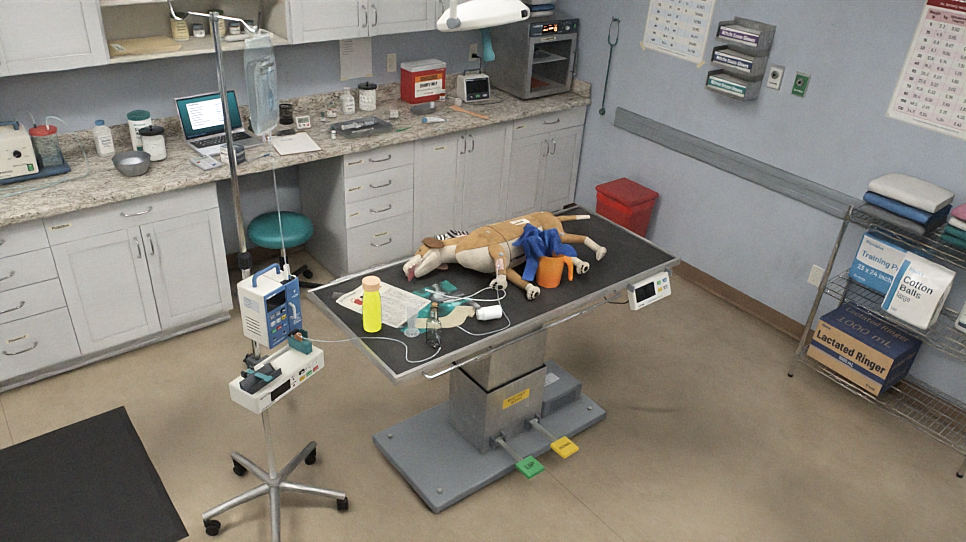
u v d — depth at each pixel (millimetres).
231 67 3825
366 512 2841
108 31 3365
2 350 3136
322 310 2564
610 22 4529
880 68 3330
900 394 3692
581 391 3573
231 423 3222
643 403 3523
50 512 2722
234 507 2819
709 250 4421
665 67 4295
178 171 3370
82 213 3097
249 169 3469
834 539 2862
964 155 3151
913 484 3151
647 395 3578
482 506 2905
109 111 3536
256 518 2780
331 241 4260
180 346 3680
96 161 3415
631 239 3171
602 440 3280
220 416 3256
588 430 3332
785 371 3820
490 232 2780
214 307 3729
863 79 3406
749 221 4135
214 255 3595
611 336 4003
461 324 2521
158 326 3572
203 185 3393
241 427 3205
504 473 3026
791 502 3021
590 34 4689
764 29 3728
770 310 4187
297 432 3201
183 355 3618
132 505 2779
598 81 4751
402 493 2937
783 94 3750
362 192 4002
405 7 3969
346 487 2945
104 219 3168
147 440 3097
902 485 3142
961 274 3300
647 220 4612
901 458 3291
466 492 2903
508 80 4728
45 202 3013
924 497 3087
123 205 3195
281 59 3982
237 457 2904
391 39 4366
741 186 4112
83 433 3092
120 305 3404
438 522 2821
